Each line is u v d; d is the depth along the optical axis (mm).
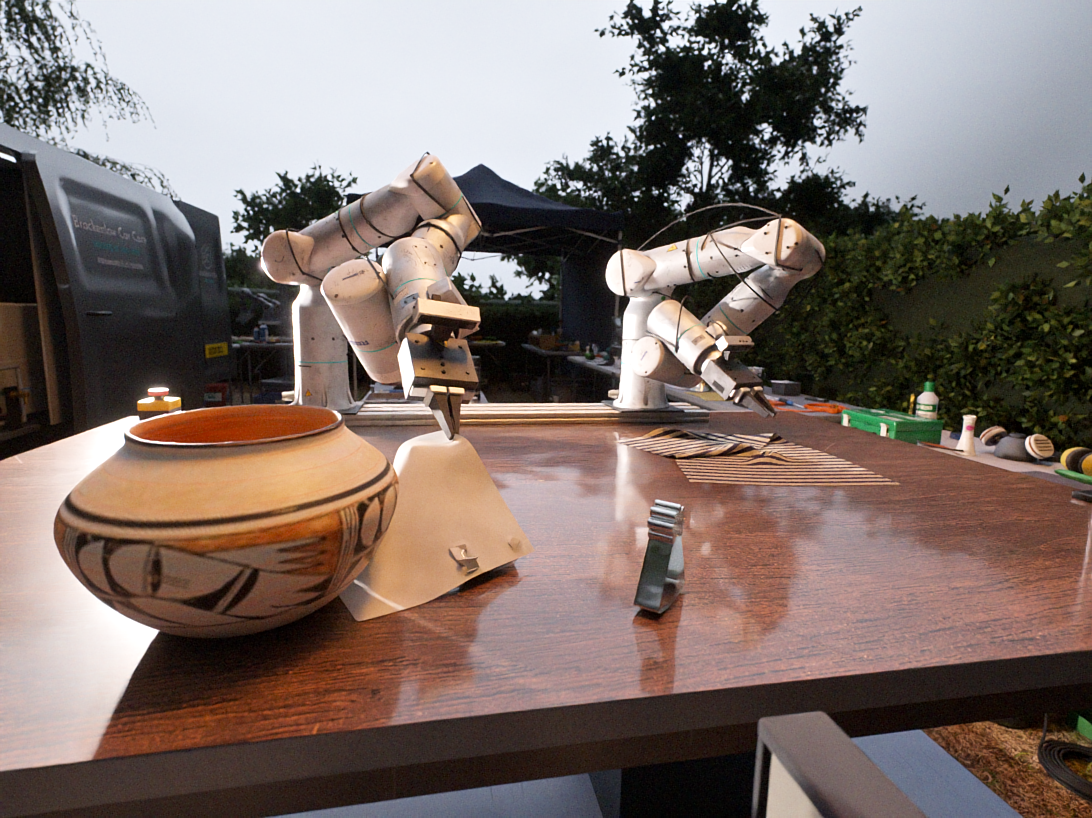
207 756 373
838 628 534
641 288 1478
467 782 424
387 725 395
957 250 2680
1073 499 958
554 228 8281
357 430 1362
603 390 7316
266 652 474
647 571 553
